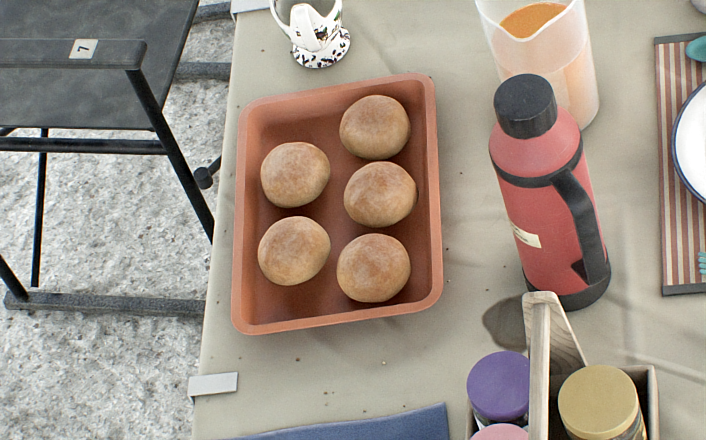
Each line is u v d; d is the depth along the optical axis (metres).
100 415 2.972
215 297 2.130
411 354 2.021
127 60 2.500
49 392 3.023
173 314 3.043
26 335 3.104
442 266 2.044
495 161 1.841
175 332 3.034
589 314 1.997
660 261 2.015
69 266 3.168
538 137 1.810
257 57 2.338
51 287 3.148
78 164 3.305
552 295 1.793
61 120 2.745
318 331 2.067
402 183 2.106
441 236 2.105
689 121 2.090
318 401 2.014
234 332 2.094
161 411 2.949
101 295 3.091
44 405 3.010
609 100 2.163
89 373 3.027
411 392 1.993
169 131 2.650
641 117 2.137
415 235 2.108
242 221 2.146
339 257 2.070
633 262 2.023
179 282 3.090
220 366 2.071
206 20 3.435
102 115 2.731
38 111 2.767
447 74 2.246
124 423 2.952
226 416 2.030
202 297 3.060
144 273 3.121
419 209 2.129
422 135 2.191
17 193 3.299
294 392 2.028
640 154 2.106
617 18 2.234
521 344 1.995
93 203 3.242
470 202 2.123
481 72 2.235
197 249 3.126
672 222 2.037
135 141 2.693
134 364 3.016
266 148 2.238
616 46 2.209
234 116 2.289
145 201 3.216
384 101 2.179
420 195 2.141
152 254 3.143
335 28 2.256
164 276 3.106
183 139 3.281
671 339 1.954
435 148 2.142
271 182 2.155
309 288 2.100
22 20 2.894
